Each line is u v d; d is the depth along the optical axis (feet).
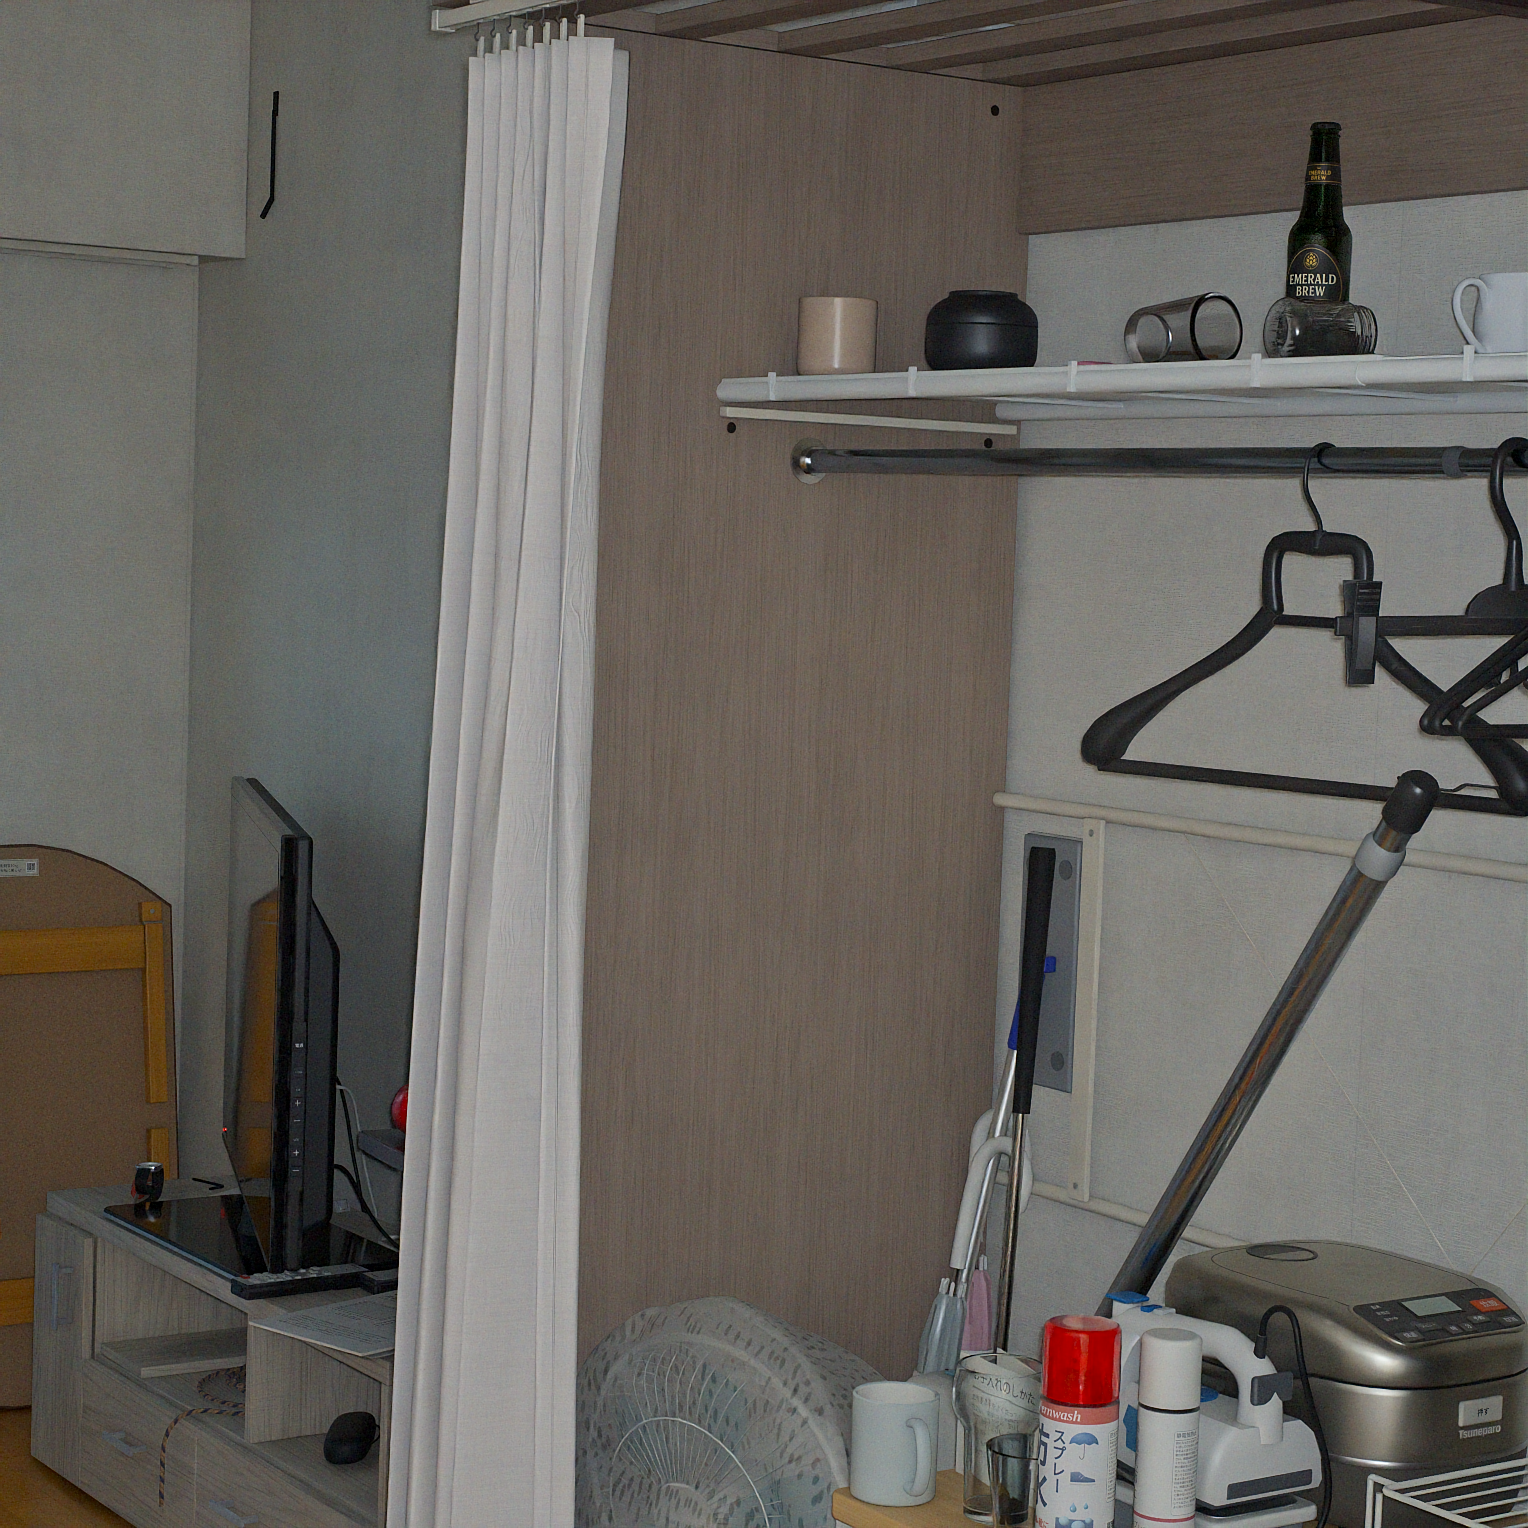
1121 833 11.158
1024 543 11.588
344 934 16.102
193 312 17.470
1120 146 10.972
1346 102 10.075
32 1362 16.979
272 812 14.364
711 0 13.256
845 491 11.102
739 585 10.881
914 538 11.289
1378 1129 10.143
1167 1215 9.153
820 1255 11.302
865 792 11.254
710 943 10.929
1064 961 11.340
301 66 16.414
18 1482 15.678
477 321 10.066
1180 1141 10.919
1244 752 10.639
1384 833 8.245
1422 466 8.576
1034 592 11.543
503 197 9.845
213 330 17.329
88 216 16.468
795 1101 11.186
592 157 9.484
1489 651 9.738
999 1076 11.735
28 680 17.099
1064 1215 11.434
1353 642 8.272
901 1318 11.532
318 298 16.279
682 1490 10.071
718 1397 10.014
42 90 16.276
